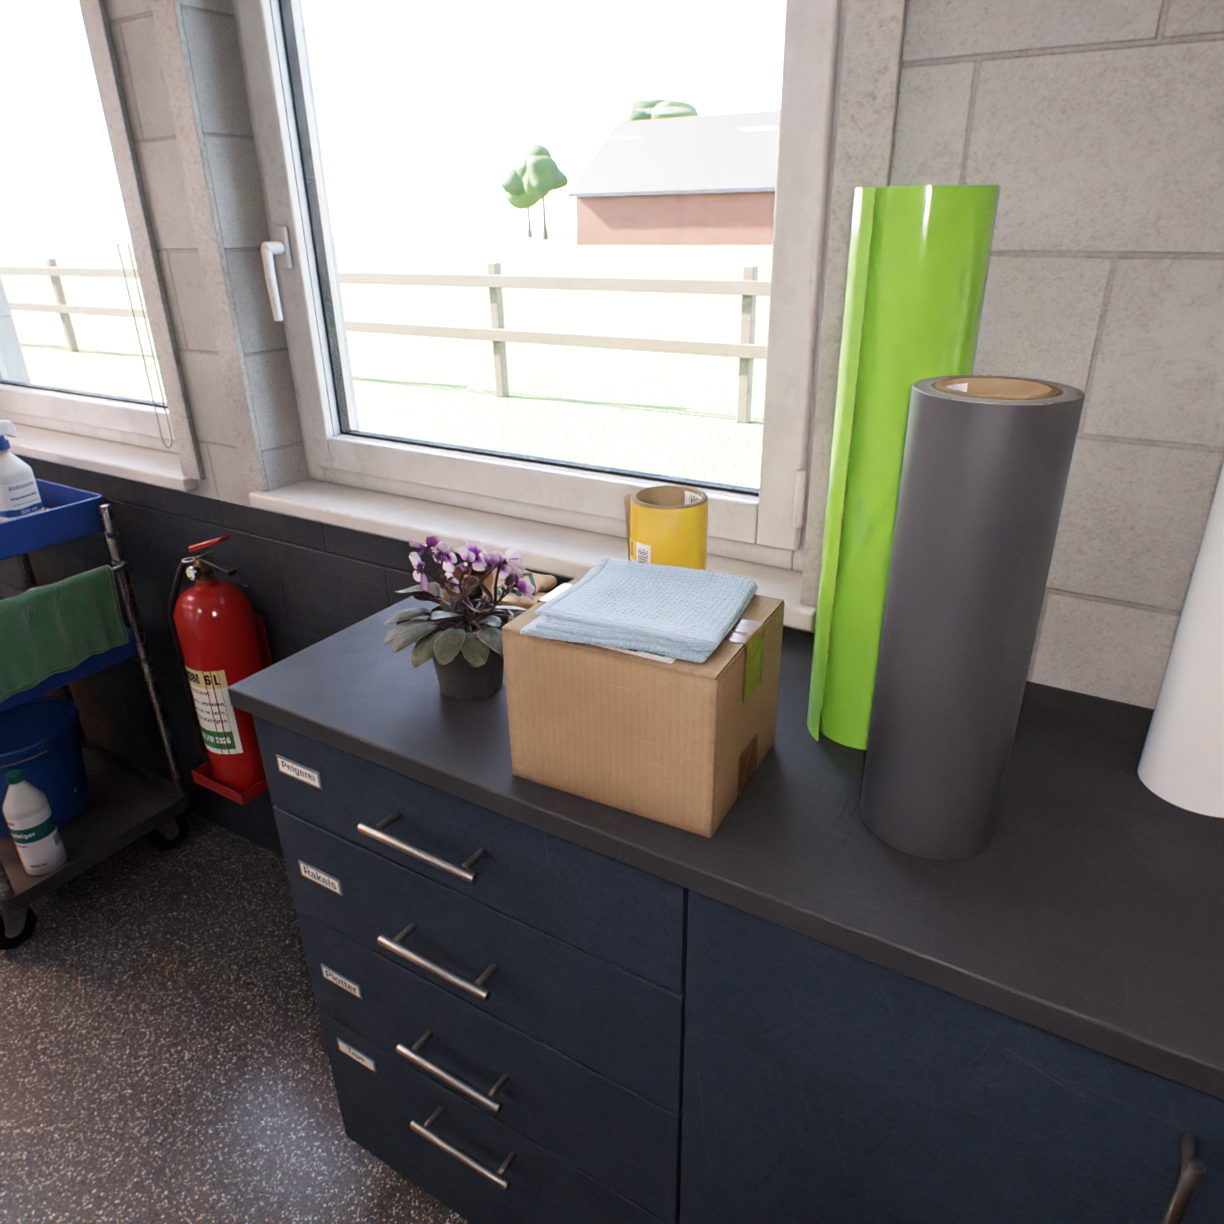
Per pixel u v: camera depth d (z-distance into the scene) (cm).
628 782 80.9
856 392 79.4
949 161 89.2
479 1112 116.2
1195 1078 58.0
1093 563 95.9
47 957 191.3
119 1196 143.5
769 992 79.1
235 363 158.3
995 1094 69.9
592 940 89.9
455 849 96.8
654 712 76.4
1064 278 87.6
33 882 189.6
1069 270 87.2
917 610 68.4
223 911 203.6
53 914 203.3
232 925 199.5
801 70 99.8
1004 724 70.7
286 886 211.1
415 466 155.7
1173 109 78.4
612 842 79.7
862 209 73.2
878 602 84.7
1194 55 76.3
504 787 86.6
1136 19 77.5
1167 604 93.5
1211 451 86.4
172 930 198.3
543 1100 106.5
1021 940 67.2
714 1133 91.0
